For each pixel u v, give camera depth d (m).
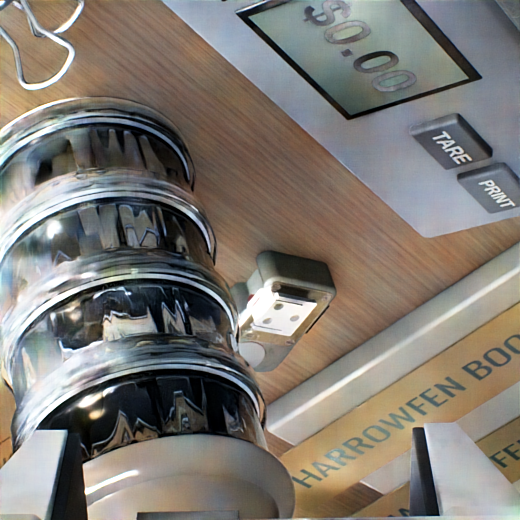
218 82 0.437
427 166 0.446
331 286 0.507
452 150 0.430
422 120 0.423
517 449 0.628
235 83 0.439
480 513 0.198
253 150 0.463
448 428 0.228
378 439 0.593
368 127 0.429
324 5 0.377
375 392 0.567
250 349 0.521
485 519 0.178
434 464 0.218
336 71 0.403
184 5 0.383
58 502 0.215
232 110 0.447
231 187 0.474
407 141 0.434
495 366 0.572
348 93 0.412
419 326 0.545
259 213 0.487
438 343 0.552
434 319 0.542
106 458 0.345
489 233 0.527
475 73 0.399
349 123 0.428
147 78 0.429
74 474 0.224
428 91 0.409
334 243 0.509
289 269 0.501
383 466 0.613
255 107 0.449
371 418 0.579
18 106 0.425
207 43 0.424
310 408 0.565
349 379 0.556
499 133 0.426
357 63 0.399
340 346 0.559
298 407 0.565
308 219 0.496
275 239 0.500
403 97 0.412
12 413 1.695
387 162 0.445
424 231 0.483
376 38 0.388
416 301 0.548
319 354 0.559
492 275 0.534
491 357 0.567
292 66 0.403
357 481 0.615
